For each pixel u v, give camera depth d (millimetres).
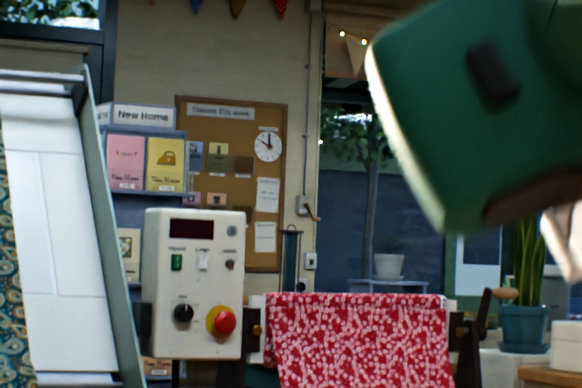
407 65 397
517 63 383
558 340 3186
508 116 378
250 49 6994
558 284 4801
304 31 7121
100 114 4529
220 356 2542
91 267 2680
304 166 7083
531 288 3478
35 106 2866
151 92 6771
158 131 4465
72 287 2636
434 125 386
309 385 2919
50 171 2781
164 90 6799
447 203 378
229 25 6948
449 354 3140
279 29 7062
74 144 2845
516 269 3501
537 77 379
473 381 3136
